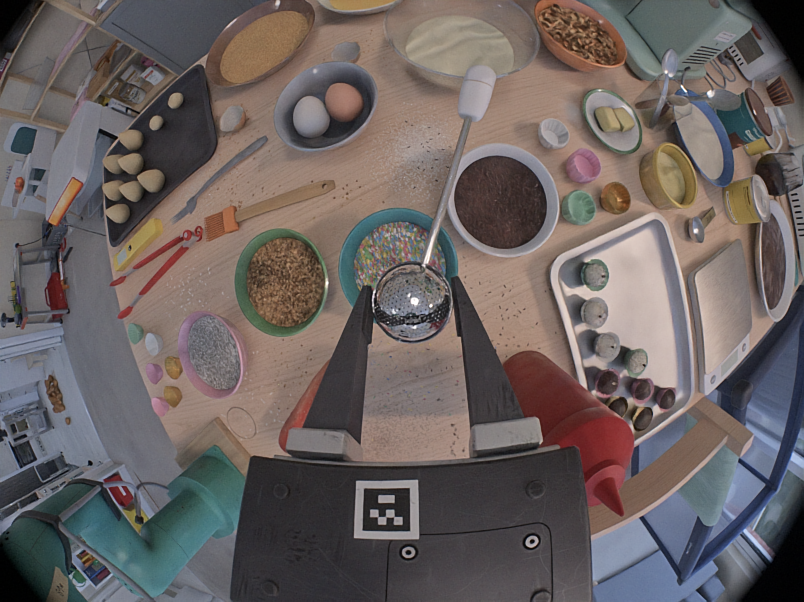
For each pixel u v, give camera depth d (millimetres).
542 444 174
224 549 1439
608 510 279
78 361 1525
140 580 139
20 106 449
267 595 58
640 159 290
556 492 72
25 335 1103
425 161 335
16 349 983
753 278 256
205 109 349
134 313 422
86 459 1733
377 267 320
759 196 182
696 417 300
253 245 321
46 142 753
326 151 317
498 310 337
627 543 1031
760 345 333
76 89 776
